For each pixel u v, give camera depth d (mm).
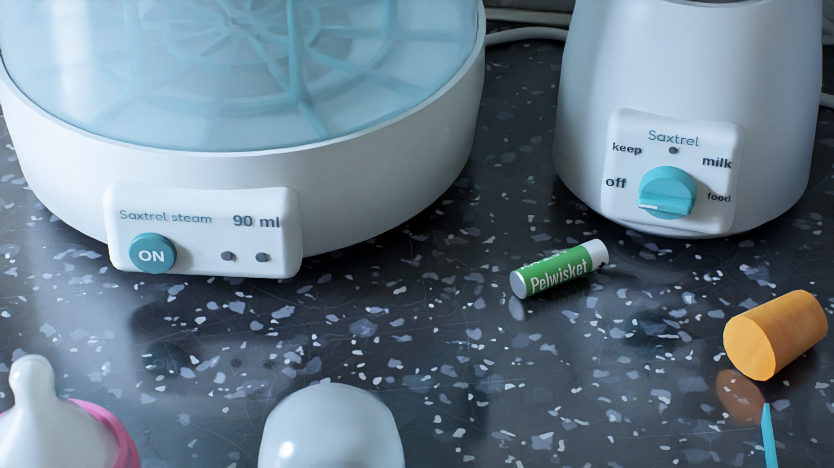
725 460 677
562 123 803
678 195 749
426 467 673
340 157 729
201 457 677
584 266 766
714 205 757
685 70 732
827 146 865
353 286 769
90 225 766
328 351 731
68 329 743
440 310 755
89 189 746
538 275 755
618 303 759
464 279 773
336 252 790
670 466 674
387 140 740
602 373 720
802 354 731
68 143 737
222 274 743
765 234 802
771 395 709
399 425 693
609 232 803
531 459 677
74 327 744
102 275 775
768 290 767
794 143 770
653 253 790
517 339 738
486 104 897
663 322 748
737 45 725
